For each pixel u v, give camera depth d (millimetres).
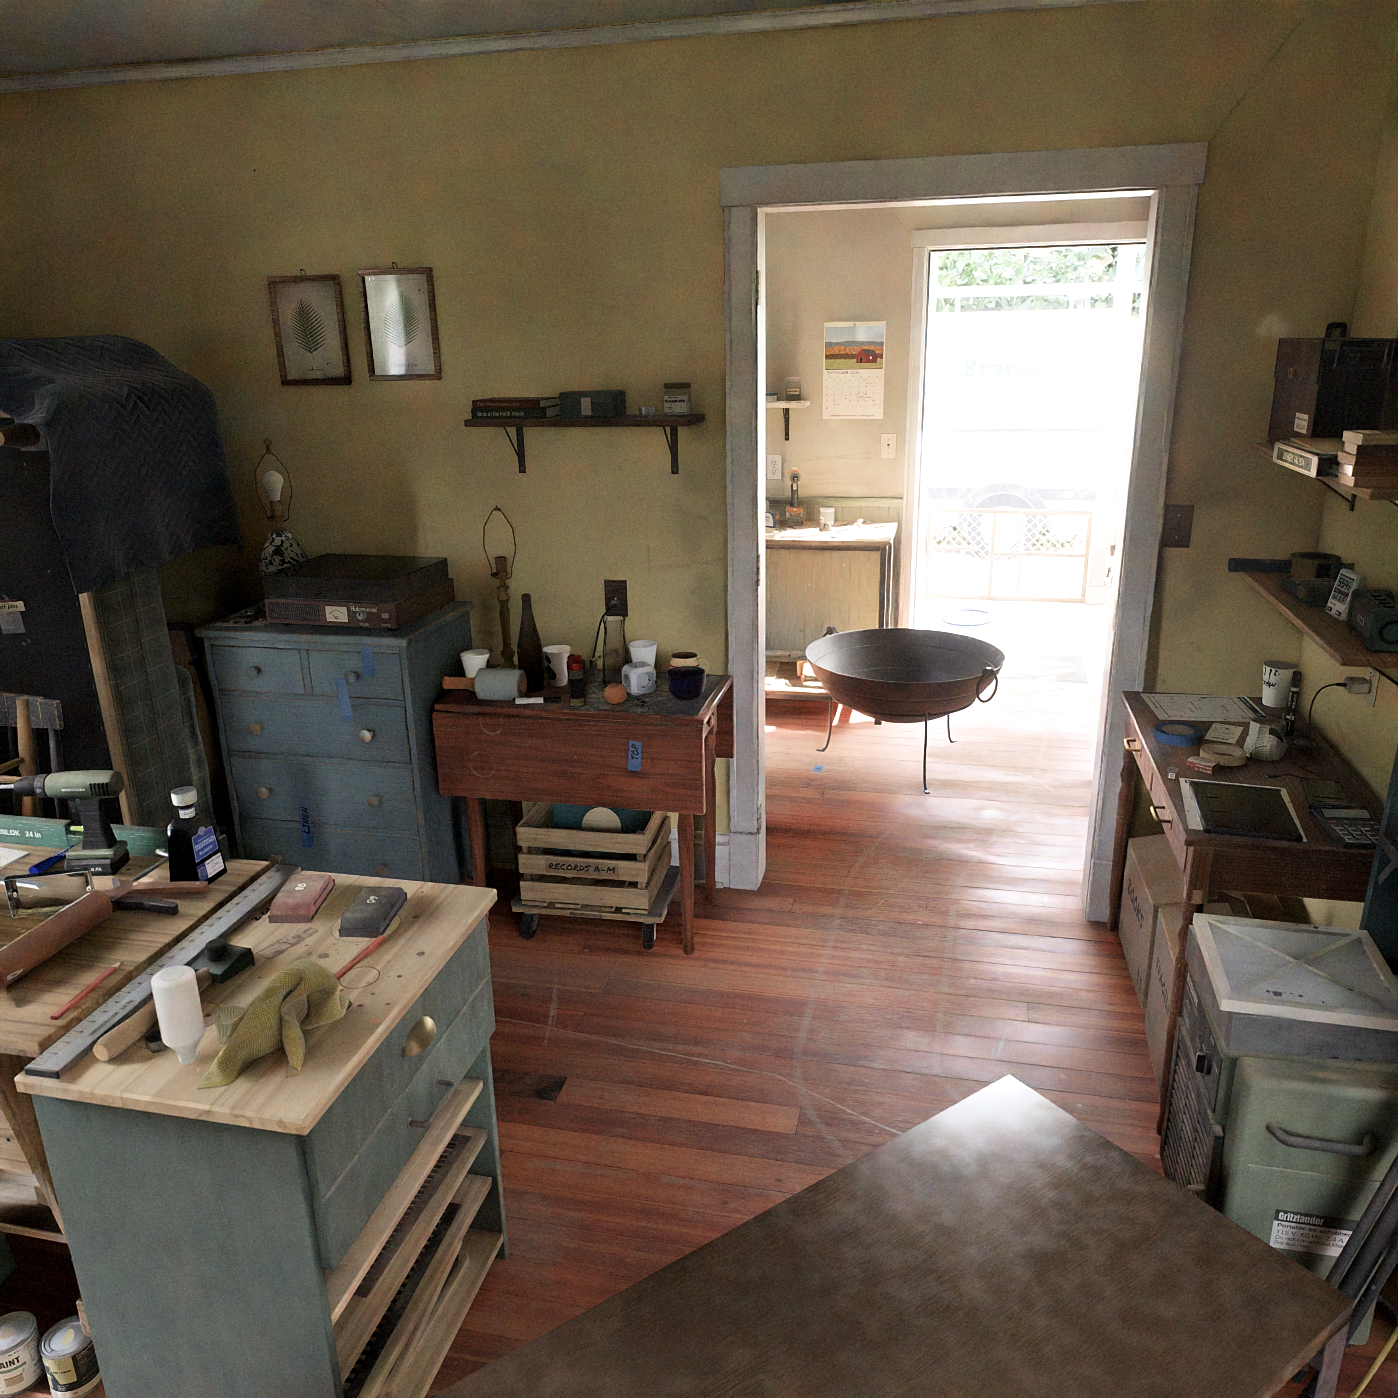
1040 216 4744
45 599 2888
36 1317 2061
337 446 3452
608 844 3146
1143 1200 1693
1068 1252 1601
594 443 3266
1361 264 2700
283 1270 1492
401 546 3510
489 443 3338
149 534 3001
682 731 2942
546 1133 2509
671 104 2933
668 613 3380
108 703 2956
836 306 5040
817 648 4689
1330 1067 1836
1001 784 4372
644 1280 1569
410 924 1827
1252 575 2747
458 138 3082
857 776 4480
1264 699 2966
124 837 2085
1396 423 2434
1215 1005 1952
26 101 3329
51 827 2118
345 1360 1607
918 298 4936
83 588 2797
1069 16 2675
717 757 3407
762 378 3171
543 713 3042
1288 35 2591
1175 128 2698
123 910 1892
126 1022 1522
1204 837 2212
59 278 3485
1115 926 3290
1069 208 4710
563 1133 2508
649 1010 2958
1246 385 2837
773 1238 1637
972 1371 1422
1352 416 2398
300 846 3350
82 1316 1769
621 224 3056
